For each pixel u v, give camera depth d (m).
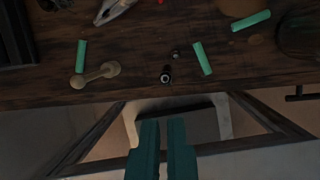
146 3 0.239
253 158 0.363
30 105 0.286
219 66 0.252
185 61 0.253
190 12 0.238
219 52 0.247
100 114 1.220
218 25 0.239
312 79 0.247
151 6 0.239
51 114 0.813
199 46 0.237
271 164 0.364
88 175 0.400
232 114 1.158
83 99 0.277
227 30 0.240
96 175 0.399
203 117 0.912
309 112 1.121
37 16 0.252
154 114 0.980
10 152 0.604
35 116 0.722
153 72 0.260
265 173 0.370
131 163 0.093
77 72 0.257
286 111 1.129
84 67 0.265
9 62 0.231
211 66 0.252
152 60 0.256
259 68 0.249
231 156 0.366
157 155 0.104
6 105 0.289
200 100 0.995
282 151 0.356
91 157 1.307
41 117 0.753
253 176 0.373
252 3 0.229
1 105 0.289
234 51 0.246
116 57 0.258
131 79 0.265
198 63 0.253
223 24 0.238
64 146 0.897
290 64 0.245
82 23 0.250
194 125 0.925
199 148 0.405
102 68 0.237
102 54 0.259
